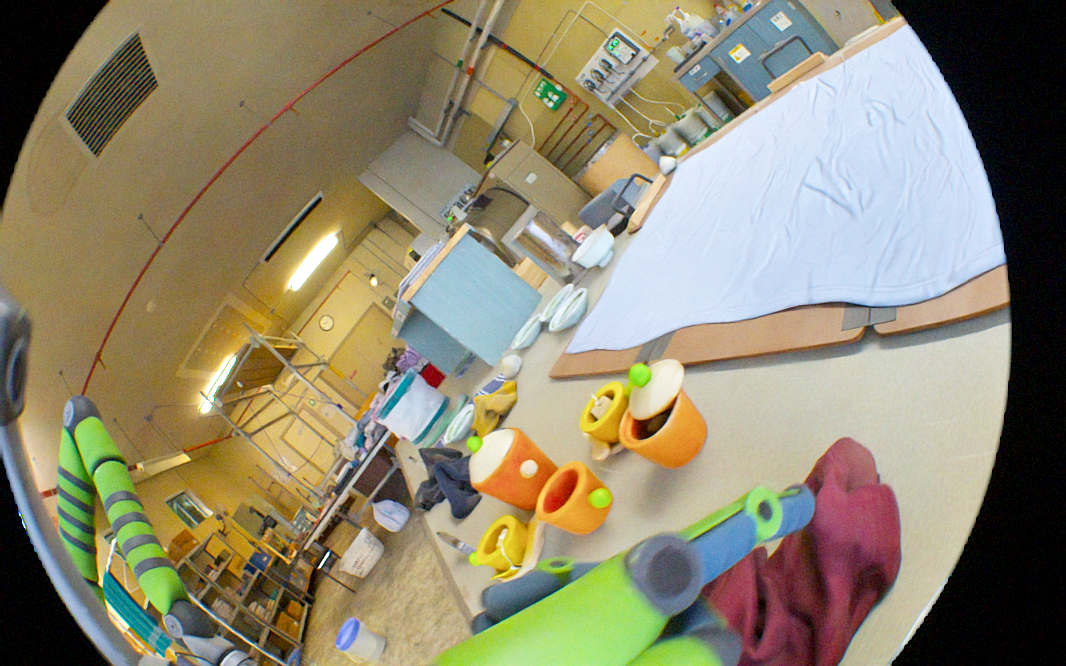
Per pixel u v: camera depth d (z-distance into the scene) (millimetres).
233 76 1991
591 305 726
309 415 8187
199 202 2727
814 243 259
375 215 8436
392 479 5079
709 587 164
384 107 4785
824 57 380
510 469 378
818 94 358
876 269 175
